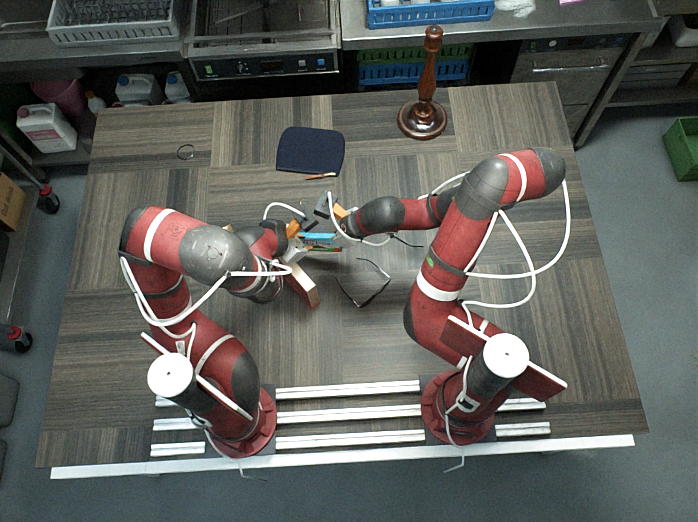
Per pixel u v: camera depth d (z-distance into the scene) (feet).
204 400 3.606
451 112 6.612
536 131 6.458
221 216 6.103
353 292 5.677
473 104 6.653
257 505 7.568
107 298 5.730
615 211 9.320
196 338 4.087
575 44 7.592
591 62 7.943
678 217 9.236
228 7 7.956
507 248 5.834
